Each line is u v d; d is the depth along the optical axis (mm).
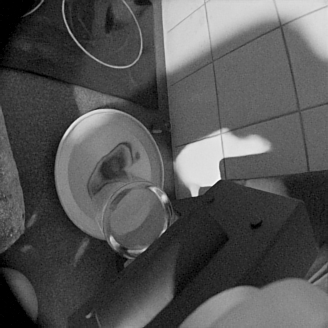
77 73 300
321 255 223
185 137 449
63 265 251
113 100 357
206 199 120
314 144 278
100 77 334
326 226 211
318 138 274
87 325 84
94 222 292
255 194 101
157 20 491
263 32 332
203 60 421
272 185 248
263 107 332
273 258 72
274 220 80
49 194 253
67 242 262
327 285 203
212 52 406
